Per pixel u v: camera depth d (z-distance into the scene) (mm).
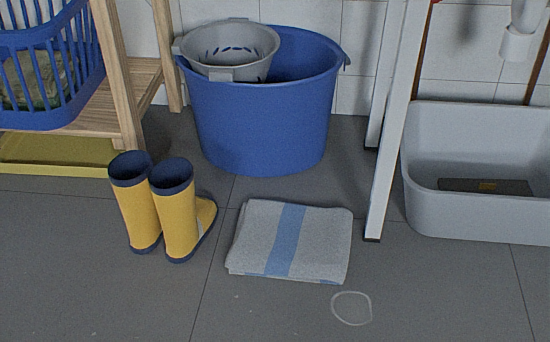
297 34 1296
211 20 1359
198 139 1412
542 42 1282
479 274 1060
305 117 1191
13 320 1002
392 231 1151
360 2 1279
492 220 1066
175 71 1432
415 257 1096
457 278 1054
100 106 1267
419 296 1024
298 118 1184
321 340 957
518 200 1001
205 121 1235
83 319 1001
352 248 1118
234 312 1005
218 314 1003
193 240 1095
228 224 1177
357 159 1336
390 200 1224
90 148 1386
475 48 1314
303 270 1051
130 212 1044
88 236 1159
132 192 1008
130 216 1051
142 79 1356
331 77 1171
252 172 1283
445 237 1127
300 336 964
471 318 985
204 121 1239
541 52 1285
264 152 1236
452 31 1294
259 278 1064
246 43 1289
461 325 974
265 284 1053
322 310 1005
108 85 1338
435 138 1293
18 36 985
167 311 1010
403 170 1071
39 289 1055
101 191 1267
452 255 1098
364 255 1103
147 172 1012
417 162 1317
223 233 1157
